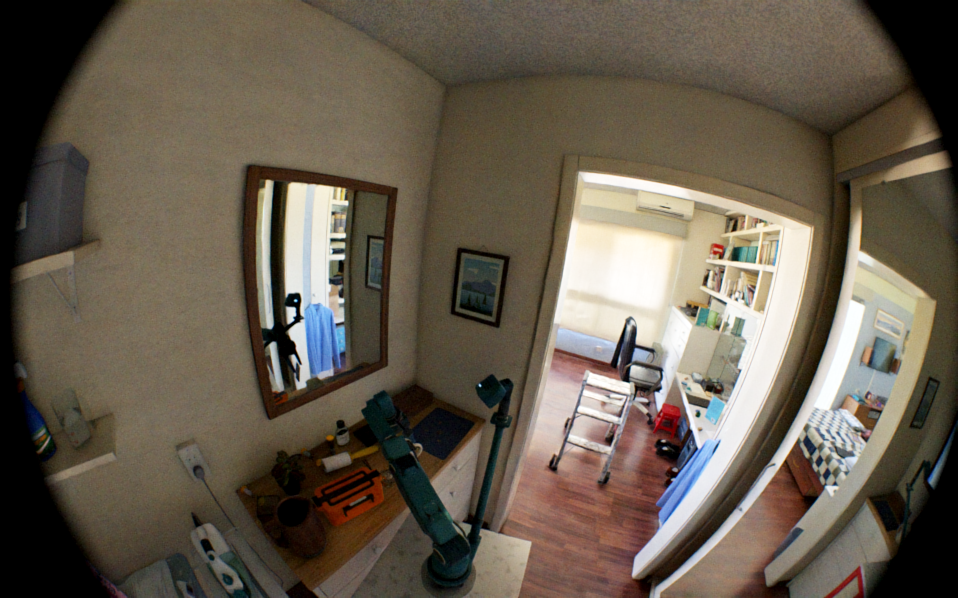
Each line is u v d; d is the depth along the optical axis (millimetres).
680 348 2708
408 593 459
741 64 419
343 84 663
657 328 3702
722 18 296
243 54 350
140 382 311
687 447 1961
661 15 394
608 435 2399
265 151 539
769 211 629
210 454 495
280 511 471
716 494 809
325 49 548
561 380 3581
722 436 1156
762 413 707
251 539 575
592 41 608
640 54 599
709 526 812
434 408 1309
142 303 320
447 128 1122
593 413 2017
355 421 1091
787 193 578
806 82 293
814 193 513
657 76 684
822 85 249
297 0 373
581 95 852
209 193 436
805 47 188
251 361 638
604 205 3797
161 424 357
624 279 3826
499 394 741
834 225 475
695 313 2966
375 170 911
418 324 1375
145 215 291
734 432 845
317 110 628
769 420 700
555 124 921
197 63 254
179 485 370
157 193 306
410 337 1345
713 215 3090
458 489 1207
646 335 3793
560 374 3748
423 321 1356
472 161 1098
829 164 442
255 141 501
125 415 253
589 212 3798
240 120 438
